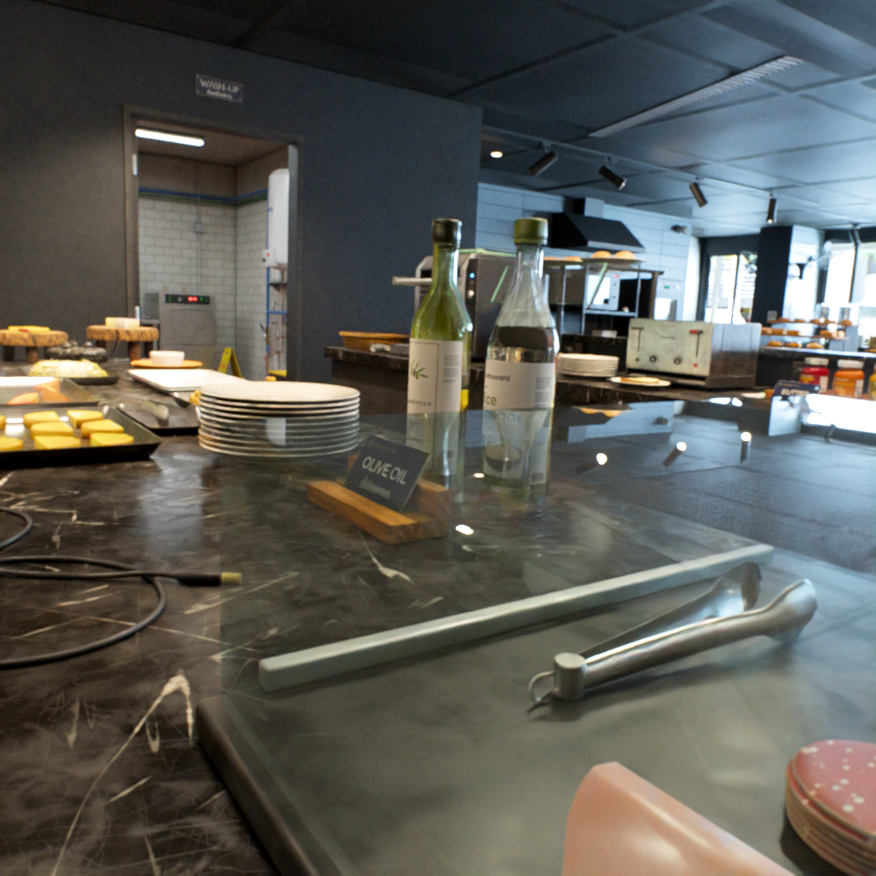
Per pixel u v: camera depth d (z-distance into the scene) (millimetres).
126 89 3883
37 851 260
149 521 656
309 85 4425
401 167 4856
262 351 8459
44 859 256
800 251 10318
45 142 3719
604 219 8863
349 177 4664
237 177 8814
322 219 4610
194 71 4054
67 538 599
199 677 387
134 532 623
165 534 622
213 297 8227
